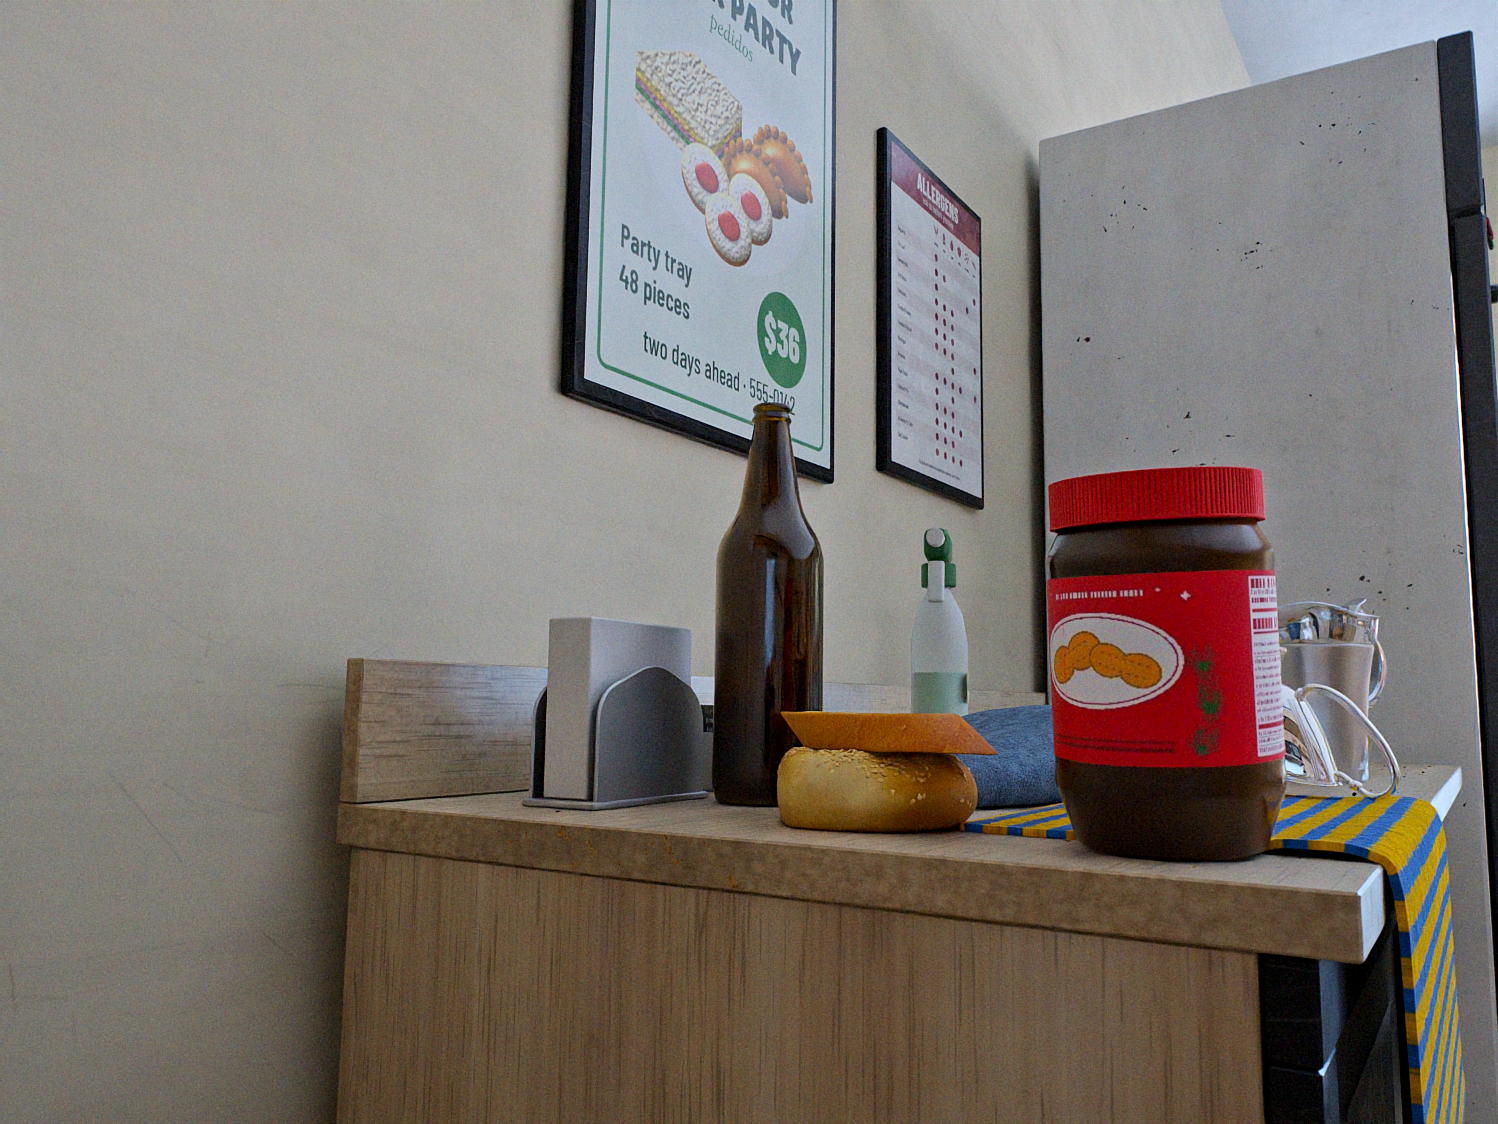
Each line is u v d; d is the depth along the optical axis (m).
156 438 0.661
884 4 1.537
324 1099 0.731
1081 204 1.924
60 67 0.627
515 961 0.631
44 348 0.612
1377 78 1.700
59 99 0.626
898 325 1.484
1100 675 0.505
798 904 0.542
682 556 1.086
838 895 0.528
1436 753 1.568
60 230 0.622
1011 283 1.902
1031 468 1.937
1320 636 1.087
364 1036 0.688
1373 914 0.451
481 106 0.895
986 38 1.864
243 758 0.696
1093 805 0.510
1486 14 3.774
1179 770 0.487
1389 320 1.657
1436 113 1.653
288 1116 0.709
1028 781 0.750
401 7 0.832
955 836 0.582
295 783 0.725
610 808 0.704
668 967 0.577
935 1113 0.495
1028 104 2.026
